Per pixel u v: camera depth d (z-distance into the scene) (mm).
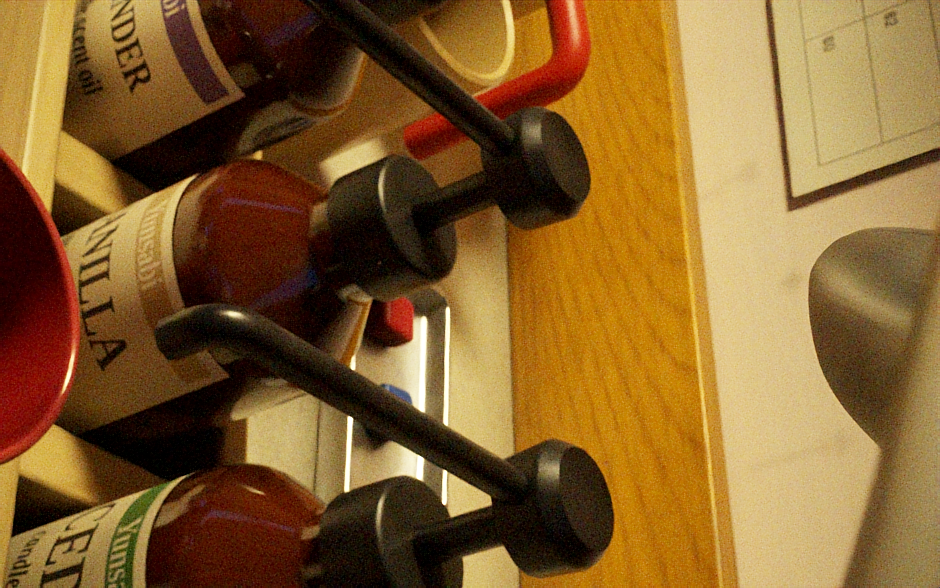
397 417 310
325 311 413
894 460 50
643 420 684
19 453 346
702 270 713
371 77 562
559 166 386
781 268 700
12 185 373
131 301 415
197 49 454
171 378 418
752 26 763
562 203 385
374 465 620
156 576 366
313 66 457
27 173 437
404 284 406
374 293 409
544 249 754
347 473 584
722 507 654
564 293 737
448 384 658
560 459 343
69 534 394
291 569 367
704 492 654
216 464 467
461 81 563
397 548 358
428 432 317
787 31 744
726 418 685
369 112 575
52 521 433
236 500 375
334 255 407
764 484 662
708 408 673
